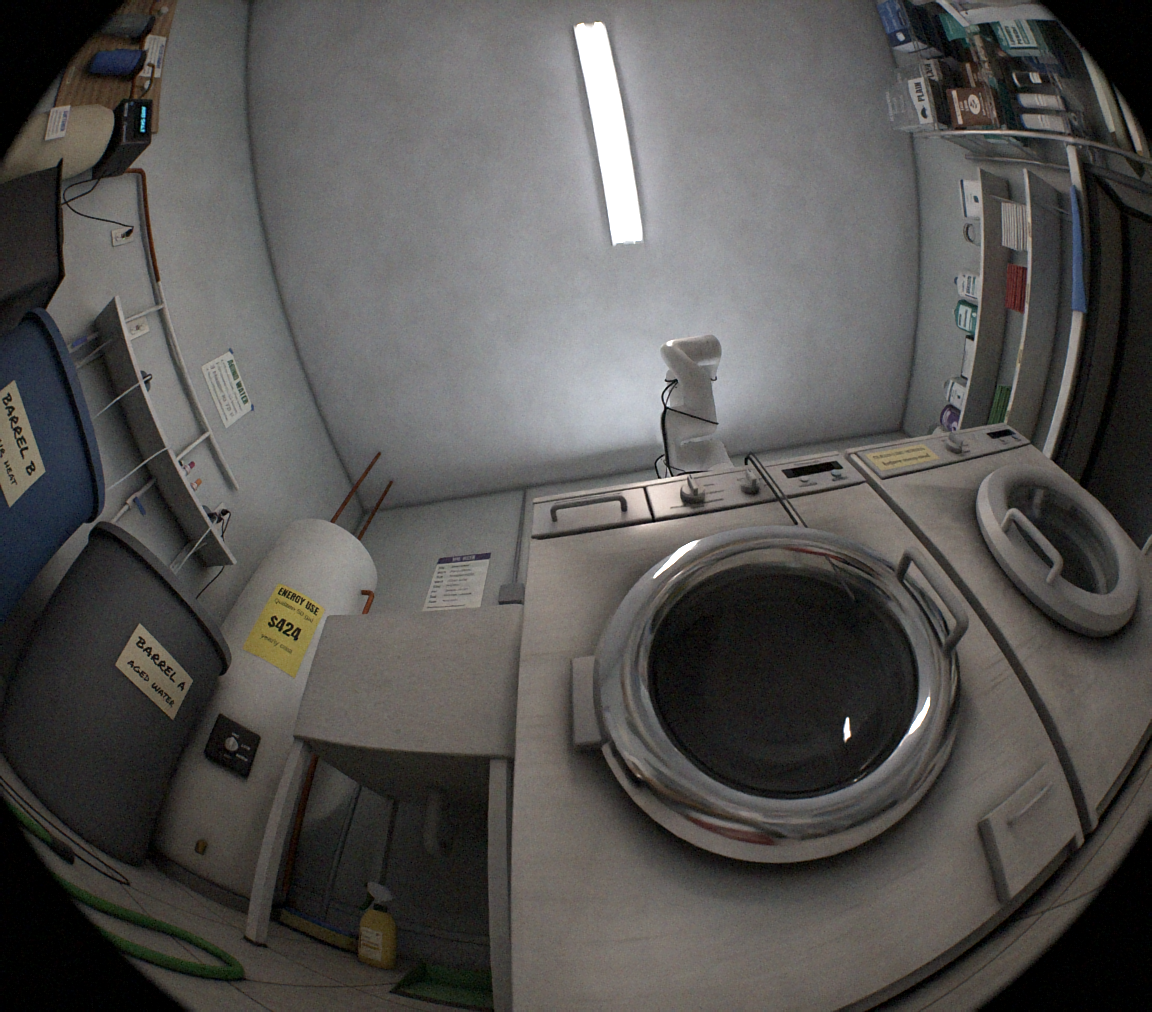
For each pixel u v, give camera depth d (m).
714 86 1.270
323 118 1.213
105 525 0.499
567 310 1.894
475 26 1.049
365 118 1.265
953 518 0.571
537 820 0.338
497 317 1.893
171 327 0.955
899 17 0.515
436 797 0.709
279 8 0.651
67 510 0.345
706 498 0.756
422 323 1.879
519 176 1.530
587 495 0.833
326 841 0.802
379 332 1.881
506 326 1.920
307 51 0.934
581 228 1.682
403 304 1.817
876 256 1.702
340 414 2.104
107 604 0.411
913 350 1.997
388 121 1.297
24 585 0.206
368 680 0.731
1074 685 0.219
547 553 0.708
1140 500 0.463
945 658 0.333
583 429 2.240
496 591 1.753
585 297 1.863
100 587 0.413
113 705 0.321
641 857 0.290
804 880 0.224
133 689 0.389
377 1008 0.151
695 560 0.571
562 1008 0.142
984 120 0.552
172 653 0.528
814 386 2.137
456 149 1.429
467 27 1.047
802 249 1.720
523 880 0.278
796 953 0.153
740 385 2.131
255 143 1.186
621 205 1.602
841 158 1.418
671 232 1.698
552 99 1.324
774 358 2.048
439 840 0.671
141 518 0.840
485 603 1.700
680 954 0.188
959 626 0.331
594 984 0.168
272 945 0.224
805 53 1.081
